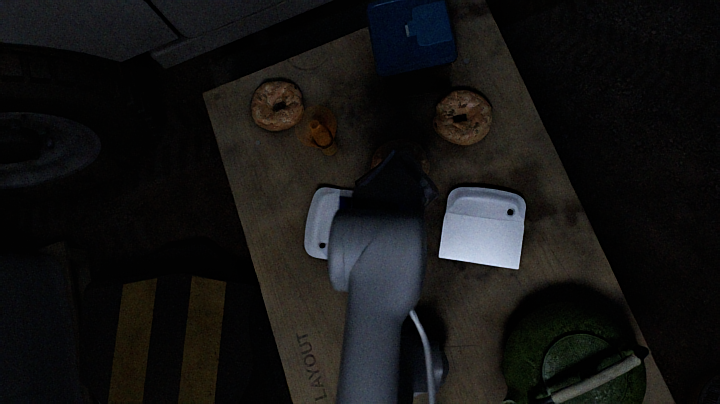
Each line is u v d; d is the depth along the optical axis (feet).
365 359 1.057
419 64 2.365
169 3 3.428
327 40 4.359
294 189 2.755
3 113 4.045
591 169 5.082
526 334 2.137
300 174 2.767
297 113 2.755
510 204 2.463
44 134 4.646
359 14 4.358
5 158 4.685
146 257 5.662
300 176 2.765
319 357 2.560
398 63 2.372
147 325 4.458
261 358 3.737
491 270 2.509
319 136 2.489
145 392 4.347
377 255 1.154
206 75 5.990
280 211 2.744
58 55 3.914
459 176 2.625
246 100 2.906
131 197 5.836
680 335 4.669
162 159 5.867
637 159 5.030
